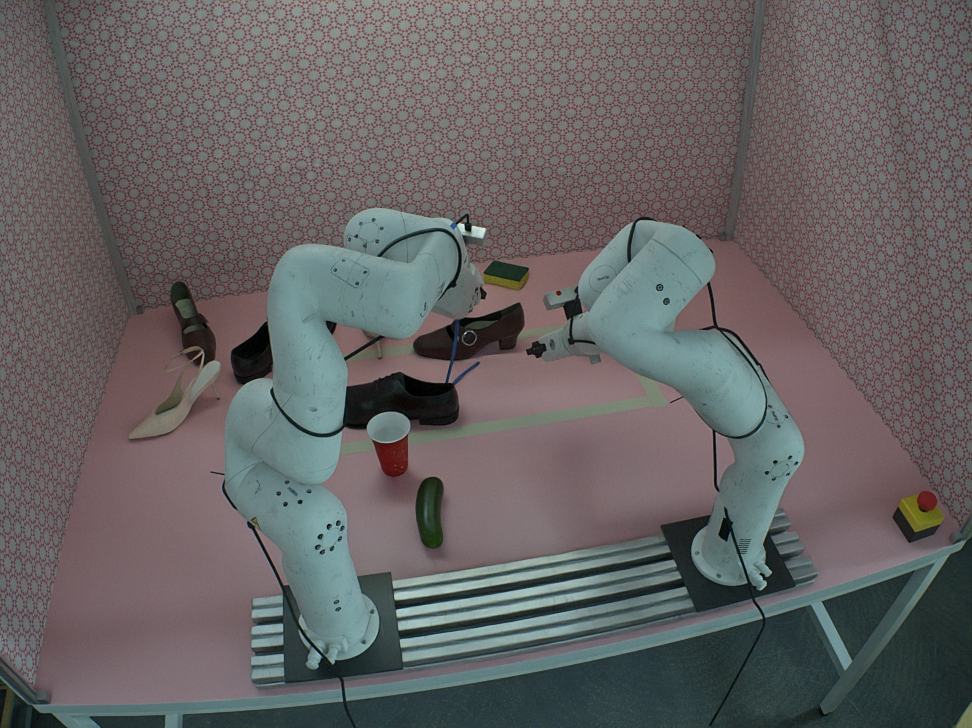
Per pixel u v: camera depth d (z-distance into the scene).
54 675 1.001
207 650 1.066
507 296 1.823
